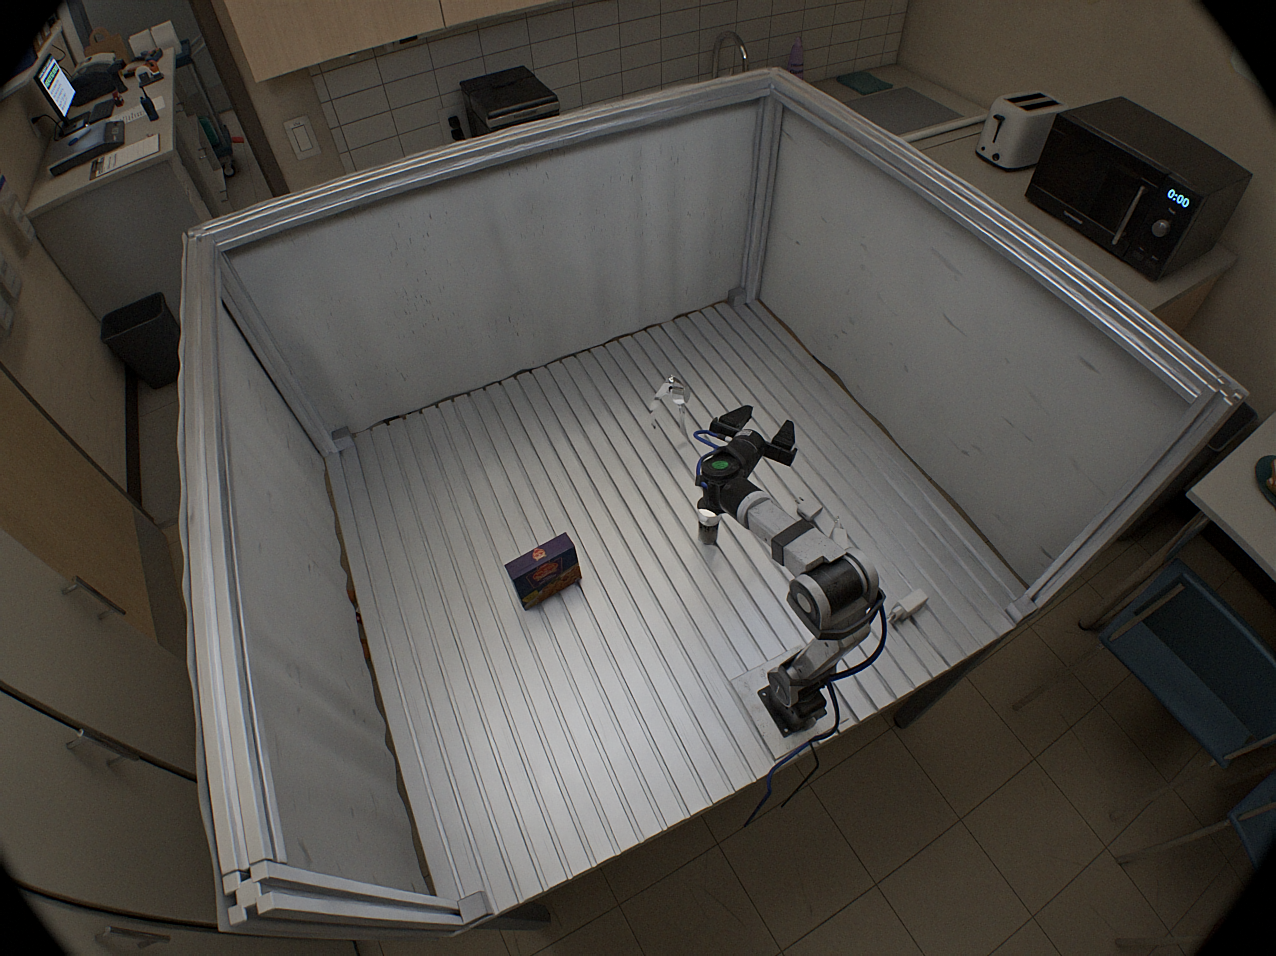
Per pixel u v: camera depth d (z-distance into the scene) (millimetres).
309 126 1664
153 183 2439
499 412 1567
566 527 1358
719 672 1169
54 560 1487
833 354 1570
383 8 1310
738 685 1126
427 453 1499
